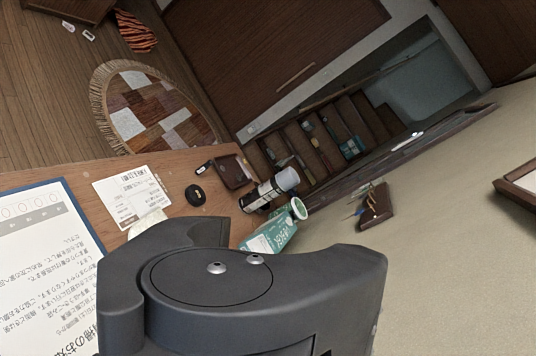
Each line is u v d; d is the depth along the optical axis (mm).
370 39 2568
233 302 72
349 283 90
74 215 448
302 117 3532
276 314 71
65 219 432
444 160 721
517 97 848
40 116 1421
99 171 539
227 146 1029
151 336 71
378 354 235
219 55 3146
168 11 3361
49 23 1789
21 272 340
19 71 1428
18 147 1241
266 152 3236
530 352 141
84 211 472
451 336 204
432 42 4046
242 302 73
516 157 439
